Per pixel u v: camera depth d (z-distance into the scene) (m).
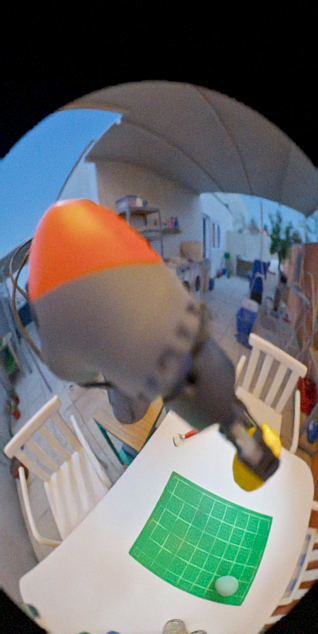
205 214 3.459
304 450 0.851
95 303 0.083
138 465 0.504
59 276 0.074
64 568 0.216
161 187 1.933
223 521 0.328
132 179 1.465
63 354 0.110
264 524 0.267
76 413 1.620
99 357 0.102
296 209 1.041
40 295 0.078
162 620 0.124
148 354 0.094
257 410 0.880
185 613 0.136
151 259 0.095
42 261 0.070
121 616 0.129
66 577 0.192
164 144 0.828
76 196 1.452
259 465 0.086
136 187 1.599
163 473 0.476
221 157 0.898
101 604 0.152
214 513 0.353
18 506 0.717
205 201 3.204
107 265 0.079
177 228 2.558
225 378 0.111
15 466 0.916
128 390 0.116
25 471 1.001
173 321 0.093
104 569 0.252
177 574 0.242
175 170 1.614
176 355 0.099
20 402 1.842
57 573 0.189
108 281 0.081
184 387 0.111
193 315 0.106
